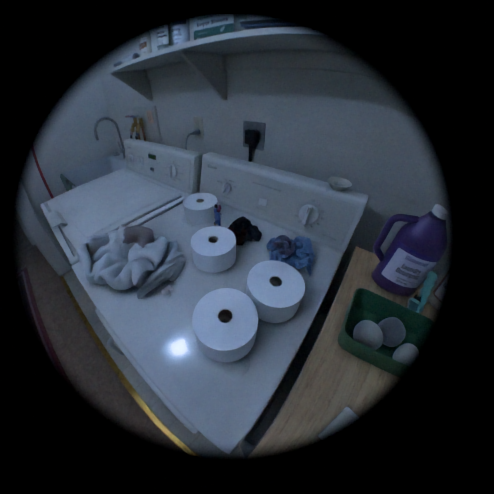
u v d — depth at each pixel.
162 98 1.074
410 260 0.431
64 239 0.686
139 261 0.482
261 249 0.637
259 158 0.894
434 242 0.378
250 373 0.364
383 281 0.512
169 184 1.014
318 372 0.371
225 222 0.756
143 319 0.452
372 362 0.360
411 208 0.598
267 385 0.346
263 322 0.447
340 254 0.614
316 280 0.537
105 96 1.459
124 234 0.578
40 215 1.428
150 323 0.444
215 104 0.884
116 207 0.842
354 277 0.559
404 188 0.585
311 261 0.559
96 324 1.335
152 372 0.362
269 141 0.819
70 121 1.341
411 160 0.530
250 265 0.583
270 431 0.295
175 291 0.515
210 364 0.377
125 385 1.036
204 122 0.982
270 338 0.418
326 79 0.567
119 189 0.984
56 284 1.600
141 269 0.463
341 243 0.610
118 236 0.599
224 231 0.599
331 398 0.330
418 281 0.449
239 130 0.882
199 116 0.981
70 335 1.250
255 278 0.459
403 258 0.443
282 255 0.593
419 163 0.517
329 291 1.035
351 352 0.386
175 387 0.343
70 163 1.484
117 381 1.051
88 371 1.074
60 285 1.594
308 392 0.343
